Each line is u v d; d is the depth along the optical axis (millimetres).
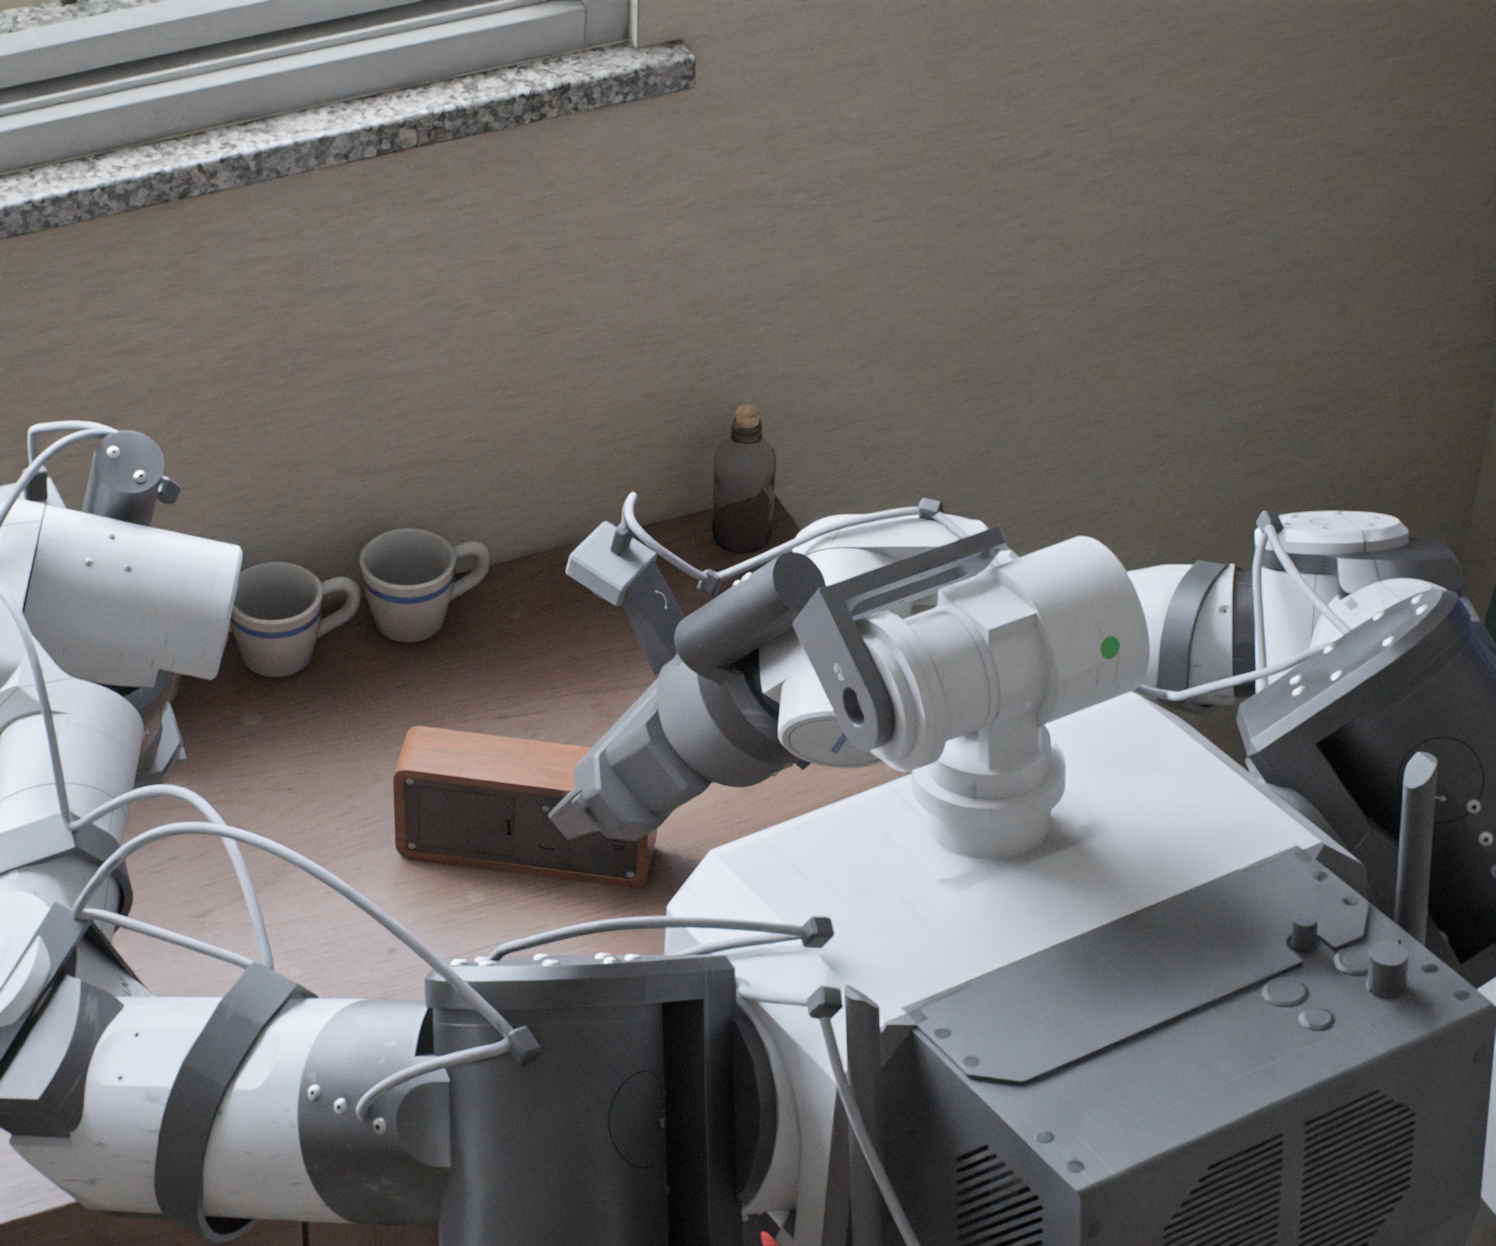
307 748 2291
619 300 2363
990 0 2343
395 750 2292
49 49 2132
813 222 2392
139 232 2179
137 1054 1547
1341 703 1603
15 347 2190
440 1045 1457
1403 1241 1480
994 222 2457
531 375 2369
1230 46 2451
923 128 2383
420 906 2190
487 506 2419
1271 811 1555
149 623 1783
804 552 2002
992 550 1519
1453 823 1610
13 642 1738
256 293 2241
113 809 1652
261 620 2298
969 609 1496
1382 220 2608
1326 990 1457
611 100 2239
